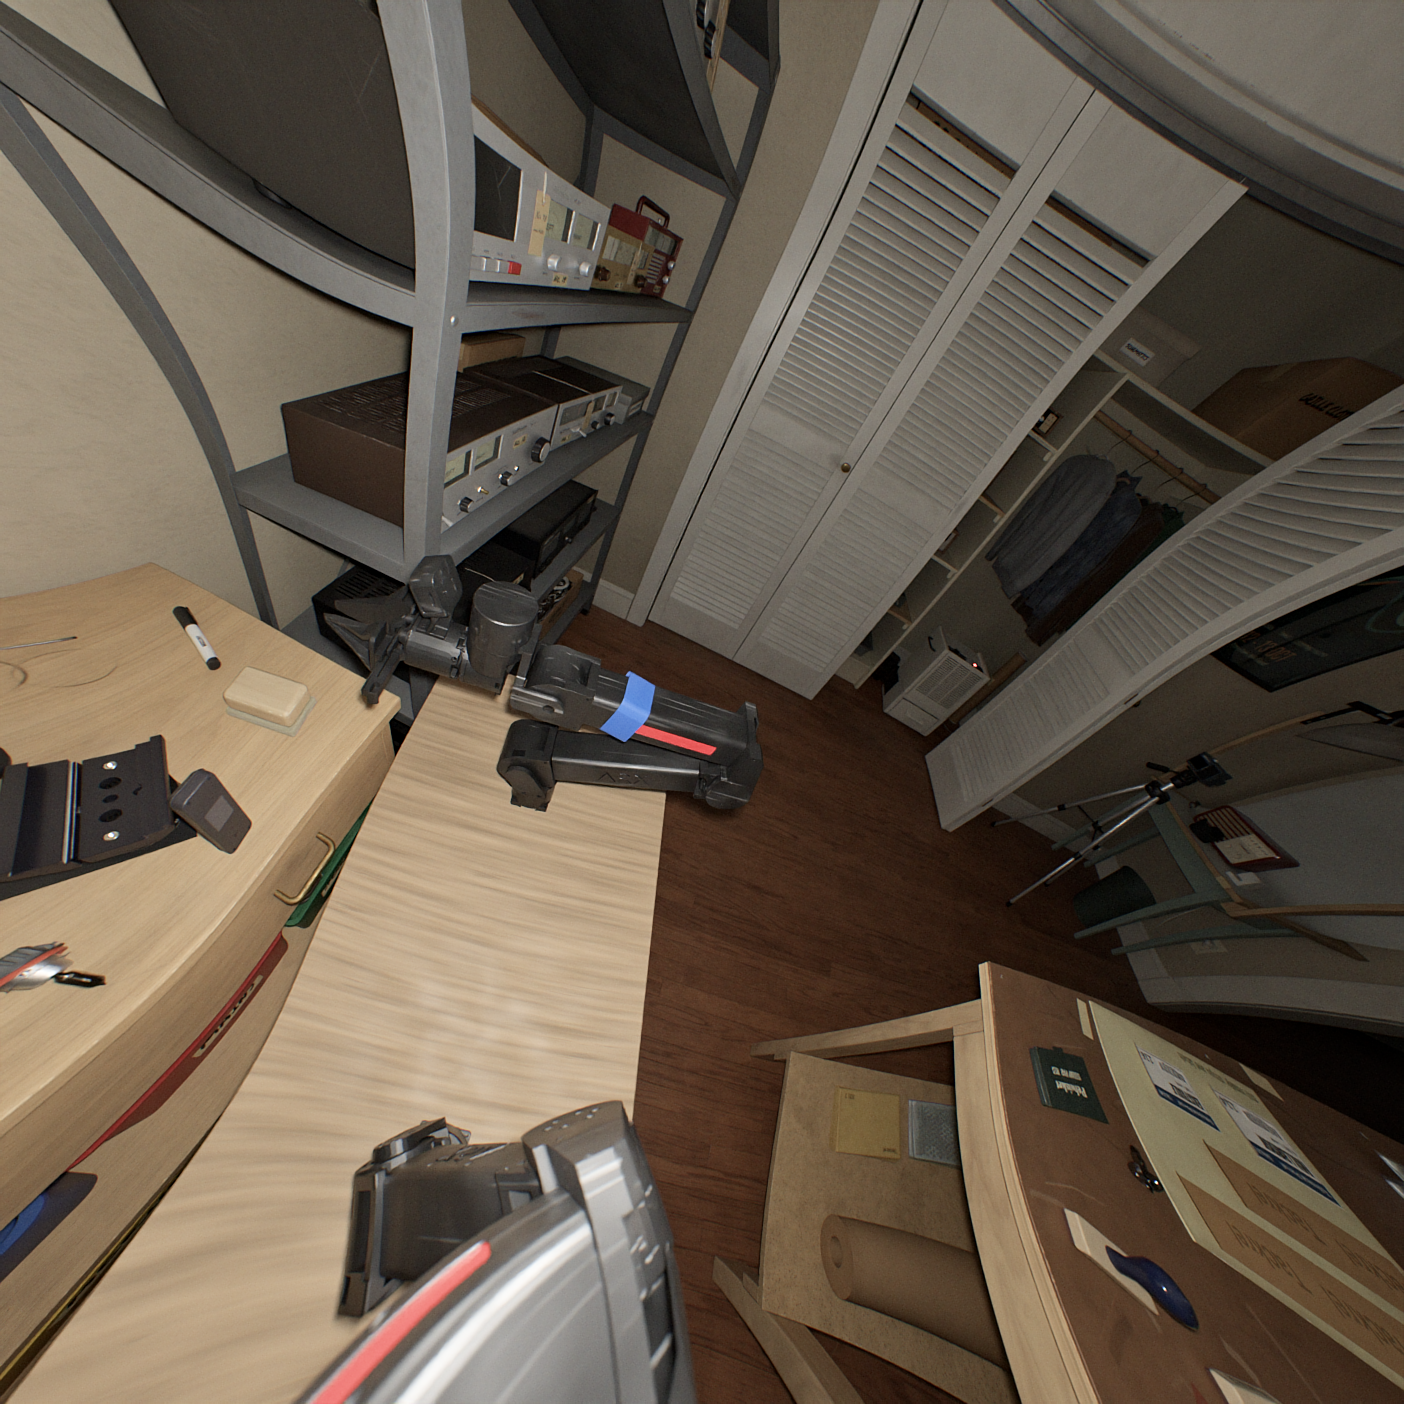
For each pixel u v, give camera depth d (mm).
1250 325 1399
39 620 451
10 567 461
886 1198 844
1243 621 1087
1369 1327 497
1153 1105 561
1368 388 1259
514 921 555
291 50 322
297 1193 323
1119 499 1541
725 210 1001
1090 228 1152
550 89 826
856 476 1543
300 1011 396
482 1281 110
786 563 1846
